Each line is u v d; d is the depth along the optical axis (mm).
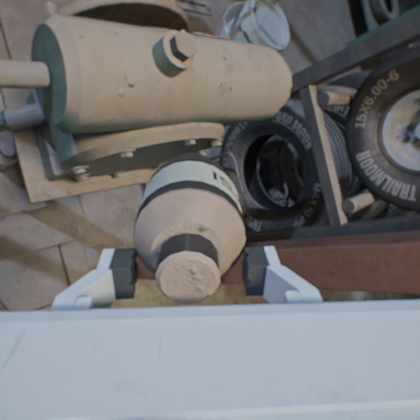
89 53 323
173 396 93
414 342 111
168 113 411
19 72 325
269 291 159
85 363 101
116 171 625
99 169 551
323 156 837
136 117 387
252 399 93
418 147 840
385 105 813
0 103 1209
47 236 1240
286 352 106
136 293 1443
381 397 95
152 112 394
